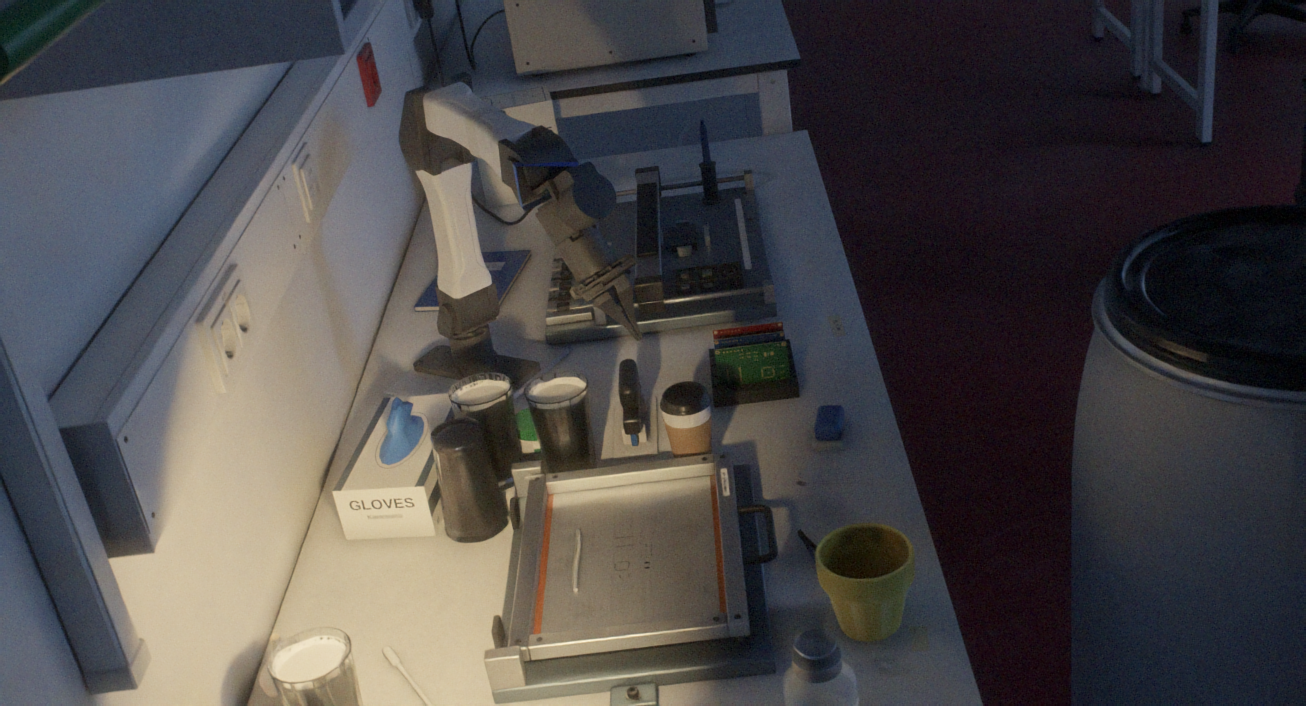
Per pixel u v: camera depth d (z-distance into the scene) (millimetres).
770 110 2921
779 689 1482
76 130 1338
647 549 1666
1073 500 1860
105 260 1367
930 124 4991
